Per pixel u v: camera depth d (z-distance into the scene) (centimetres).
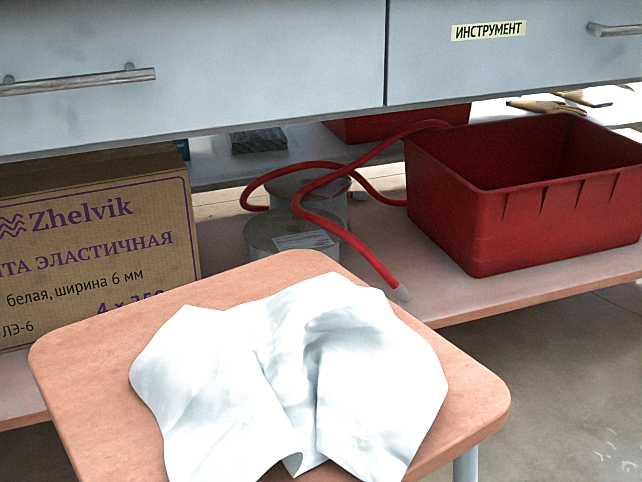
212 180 146.4
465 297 102.9
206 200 193.9
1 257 85.3
